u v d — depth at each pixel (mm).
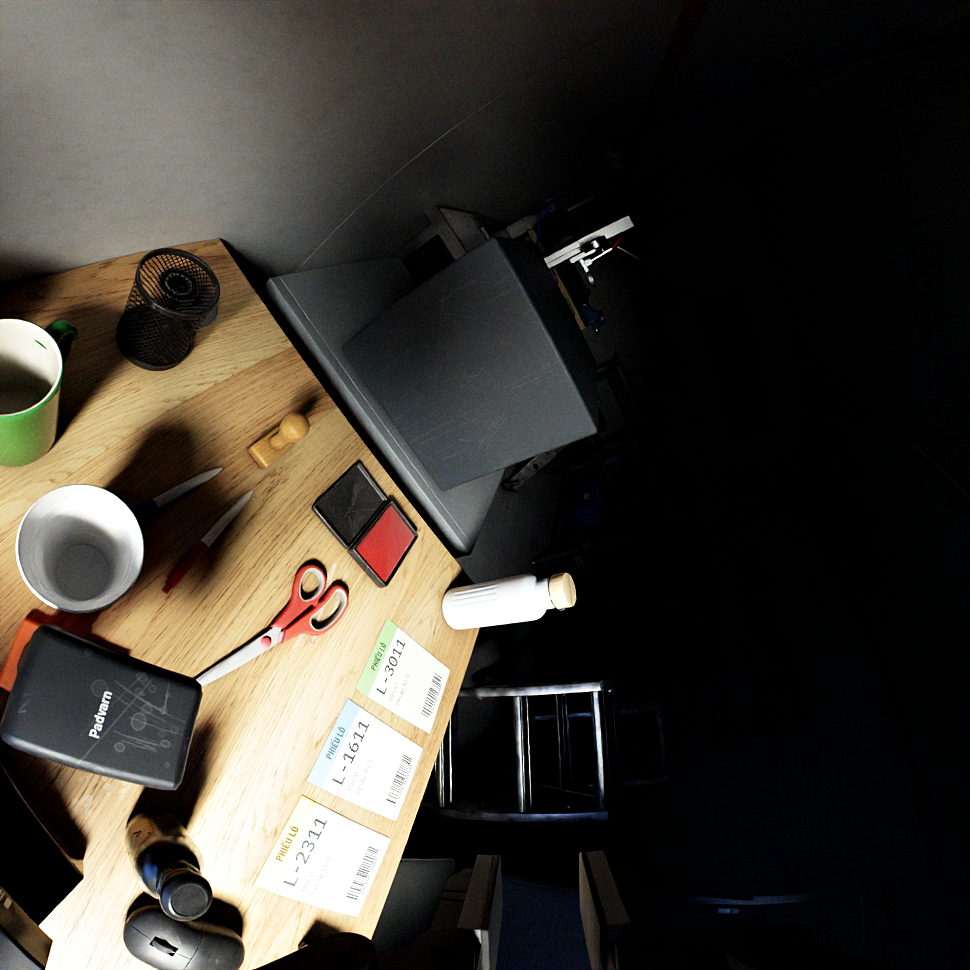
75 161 130
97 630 205
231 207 339
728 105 792
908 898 957
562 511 2859
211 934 150
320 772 325
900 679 2180
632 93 547
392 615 489
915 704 1936
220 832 221
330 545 438
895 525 2231
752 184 2457
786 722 2676
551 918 538
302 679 352
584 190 1517
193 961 125
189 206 282
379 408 630
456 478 689
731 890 1839
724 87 615
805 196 1810
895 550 2290
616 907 53
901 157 817
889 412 1954
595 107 574
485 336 513
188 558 284
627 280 3609
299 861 262
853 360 2242
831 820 1786
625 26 293
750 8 251
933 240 917
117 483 247
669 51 383
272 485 391
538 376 530
